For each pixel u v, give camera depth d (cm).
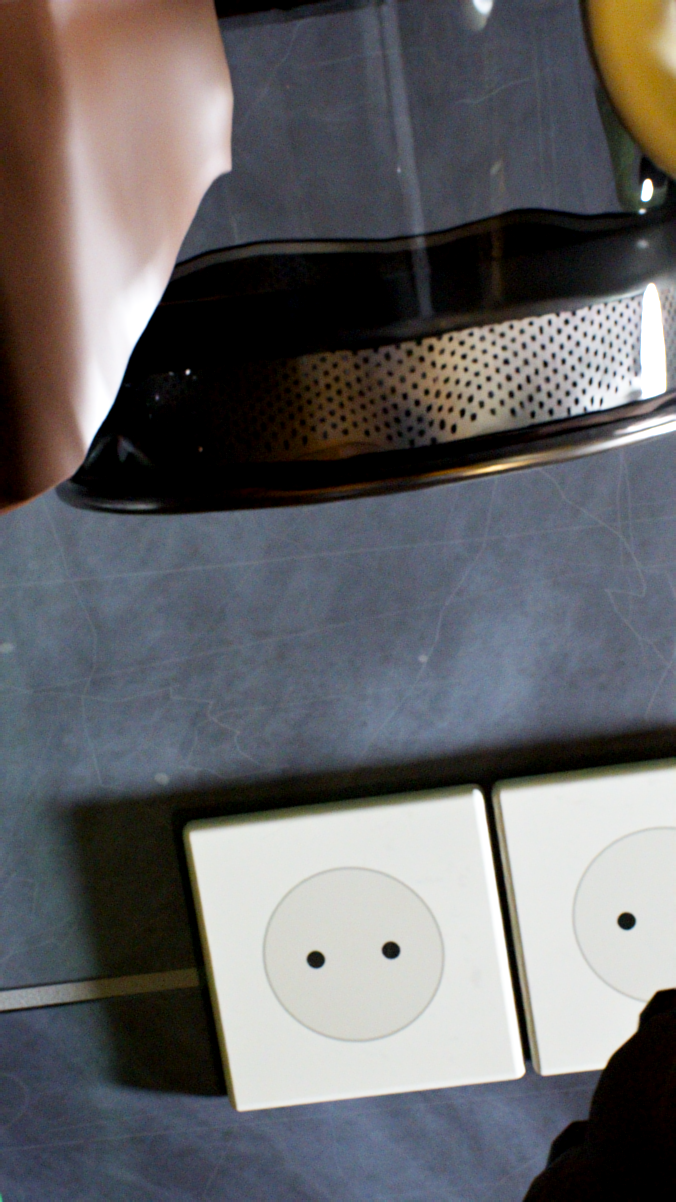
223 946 76.5
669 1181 14.3
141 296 17.4
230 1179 78.9
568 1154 16.4
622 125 22.8
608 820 74.8
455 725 75.6
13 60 16.6
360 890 75.8
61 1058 78.6
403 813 75.2
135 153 17.4
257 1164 78.8
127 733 76.4
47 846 77.4
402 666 75.3
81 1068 78.7
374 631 75.2
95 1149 79.1
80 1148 79.2
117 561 75.5
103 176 17.1
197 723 76.2
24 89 16.7
